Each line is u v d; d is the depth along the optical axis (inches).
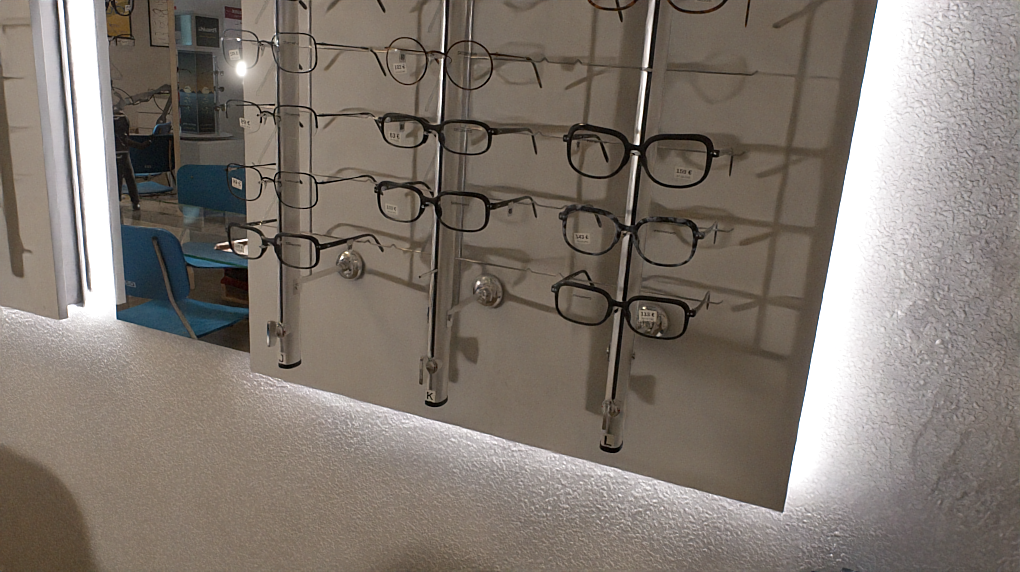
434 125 30.72
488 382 40.12
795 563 39.22
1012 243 32.28
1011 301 32.76
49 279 52.60
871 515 37.13
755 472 35.34
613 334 30.71
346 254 41.54
